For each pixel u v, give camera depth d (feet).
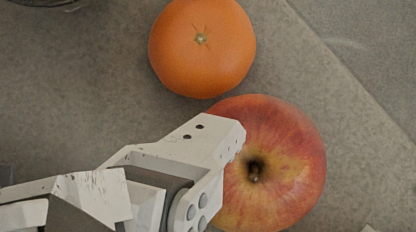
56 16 1.875
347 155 1.853
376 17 4.722
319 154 1.672
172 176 1.397
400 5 4.726
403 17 4.722
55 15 1.875
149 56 1.794
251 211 1.637
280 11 1.874
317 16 4.724
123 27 1.873
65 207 1.181
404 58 4.707
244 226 1.658
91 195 1.225
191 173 1.428
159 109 1.861
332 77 1.864
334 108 1.860
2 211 1.111
